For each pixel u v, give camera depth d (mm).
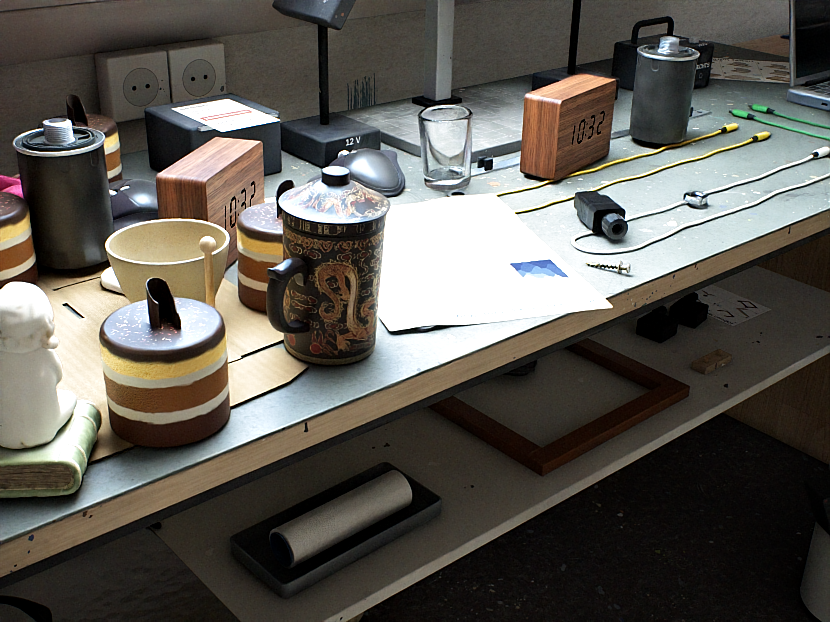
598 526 1938
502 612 1728
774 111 1529
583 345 1644
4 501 663
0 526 640
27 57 1284
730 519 1966
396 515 1269
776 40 2273
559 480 1347
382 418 871
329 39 1578
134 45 1373
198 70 1408
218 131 1172
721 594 1779
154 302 703
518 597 1761
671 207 1166
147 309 737
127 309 737
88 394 777
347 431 849
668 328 1693
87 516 664
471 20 1752
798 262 2060
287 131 1302
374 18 1619
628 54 1624
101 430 733
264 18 1466
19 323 627
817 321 1780
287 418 758
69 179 920
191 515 1265
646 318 1713
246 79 1508
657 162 1319
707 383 1581
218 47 1416
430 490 1284
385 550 1214
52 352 655
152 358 685
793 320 1781
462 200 1163
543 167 1229
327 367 827
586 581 1801
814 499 1654
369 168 1184
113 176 1164
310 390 795
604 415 1458
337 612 1120
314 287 795
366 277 802
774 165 1319
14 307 626
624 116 1509
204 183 918
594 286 977
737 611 1742
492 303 938
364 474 1318
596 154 1299
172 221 907
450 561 1220
